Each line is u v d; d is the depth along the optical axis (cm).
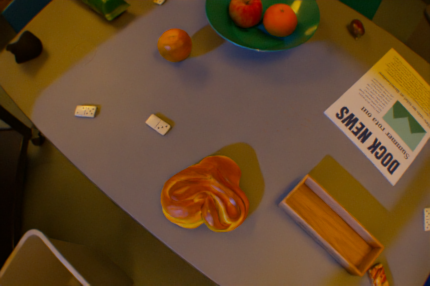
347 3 86.5
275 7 62.5
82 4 74.6
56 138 62.1
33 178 135.0
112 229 127.2
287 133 61.2
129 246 124.9
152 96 64.5
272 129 61.5
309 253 53.8
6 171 116.0
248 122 62.1
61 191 132.8
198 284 119.6
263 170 59.0
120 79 66.1
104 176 59.3
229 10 66.0
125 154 60.6
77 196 132.0
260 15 65.5
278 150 60.1
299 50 67.5
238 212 52.9
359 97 63.1
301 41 60.7
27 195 132.3
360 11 85.7
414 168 58.1
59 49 69.8
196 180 53.9
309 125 61.7
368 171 58.3
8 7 69.8
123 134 61.9
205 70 66.2
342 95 63.3
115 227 127.5
